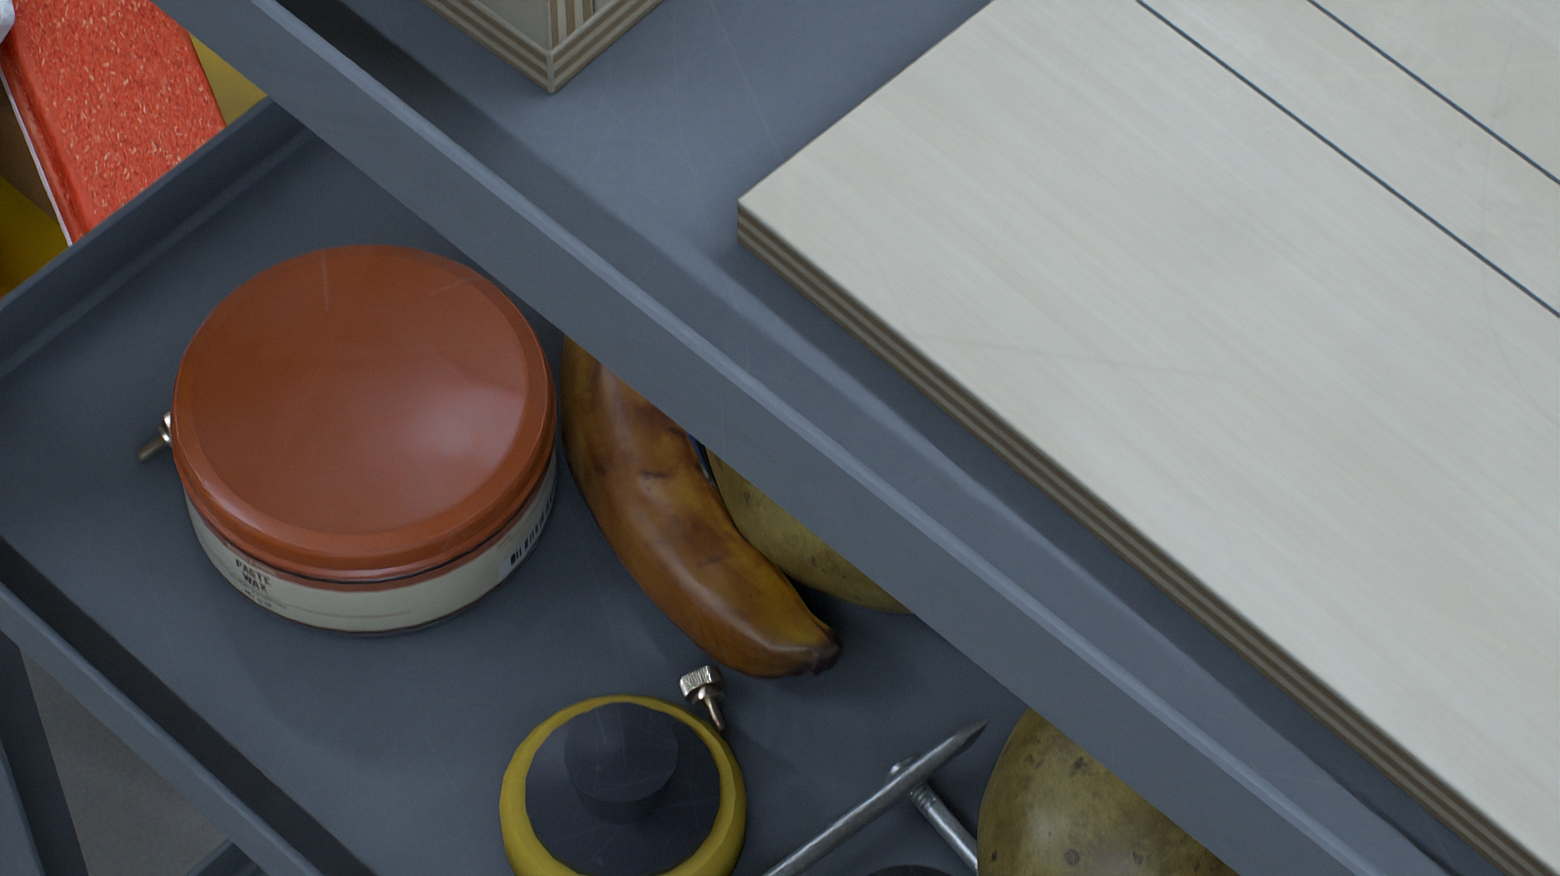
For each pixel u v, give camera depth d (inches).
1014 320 24.55
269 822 39.75
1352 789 23.21
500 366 40.87
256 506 39.80
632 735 38.38
